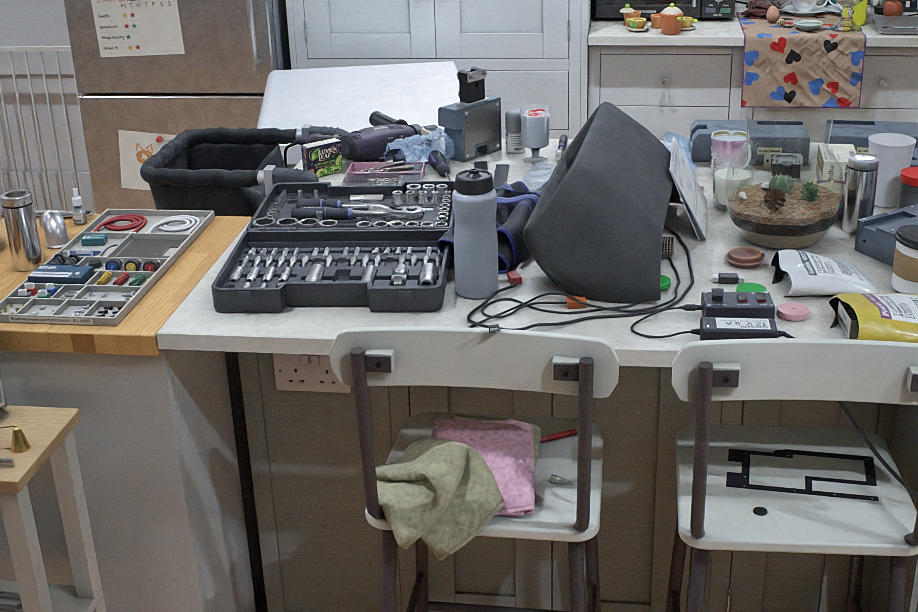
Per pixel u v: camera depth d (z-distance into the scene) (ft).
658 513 7.790
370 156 9.061
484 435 6.786
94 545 7.353
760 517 6.347
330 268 7.109
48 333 6.672
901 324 6.095
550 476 6.701
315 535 8.241
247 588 8.347
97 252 7.680
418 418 7.408
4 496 6.209
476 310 6.675
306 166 8.834
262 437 7.970
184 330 6.584
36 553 6.411
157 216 8.269
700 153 8.934
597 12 13.621
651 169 7.286
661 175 7.356
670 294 6.821
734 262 7.118
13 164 16.626
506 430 6.794
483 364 6.015
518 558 8.077
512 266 7.259
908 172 7.641
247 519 9.108
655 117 13.413
